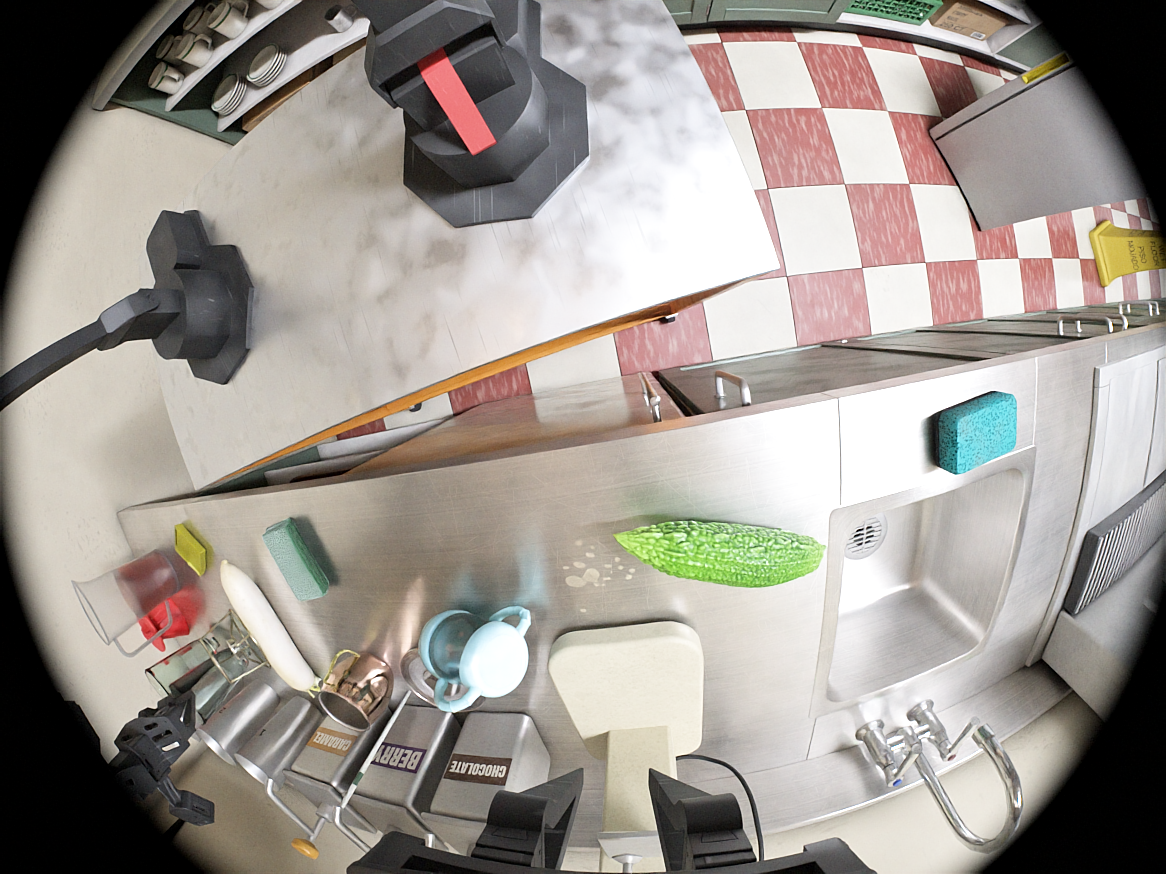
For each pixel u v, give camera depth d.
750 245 0.344
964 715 0.375
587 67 0.316
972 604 0.414
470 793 0.318
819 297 1.137
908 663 0.420
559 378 1.268
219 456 0.457
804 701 0.410
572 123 0.324
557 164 0.335
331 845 0.360
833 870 0.051
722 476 0.354
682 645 0.353
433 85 0.214
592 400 0.805
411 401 1.114
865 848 0.271
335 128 0.346
